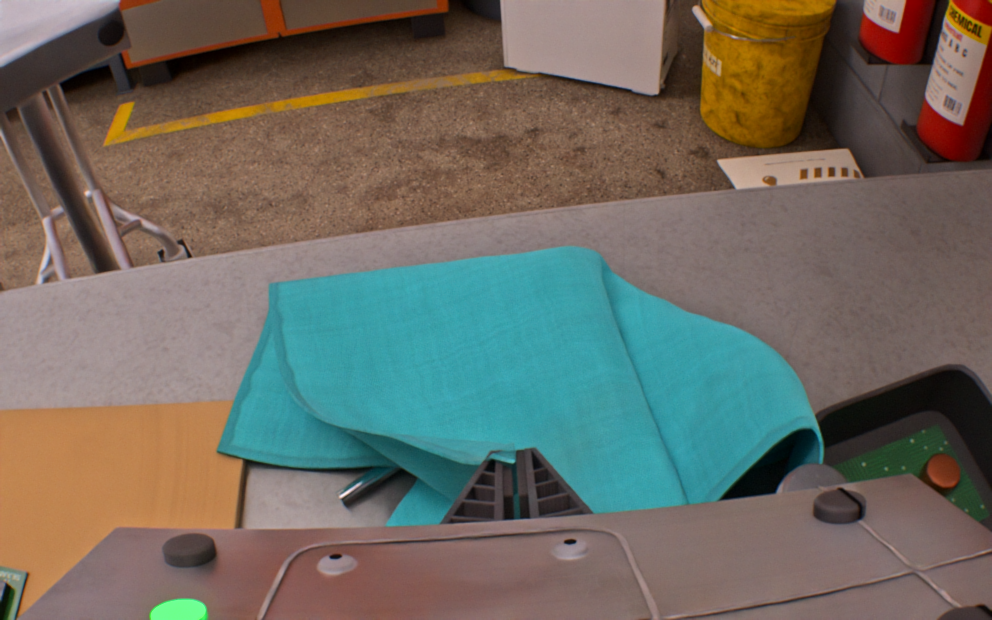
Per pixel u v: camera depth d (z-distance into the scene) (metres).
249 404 0.277
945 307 0.294
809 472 0.181
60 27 0.487
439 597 0.071
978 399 0.239
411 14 2.066
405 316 0.289
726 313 0.299
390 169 1.797
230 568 0.079
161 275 0.330
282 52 2.195
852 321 0.293
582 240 0.328
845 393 0.271
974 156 1.167
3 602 0.221
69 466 0.263
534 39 1.934
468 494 0.168
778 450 0.256
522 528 0.086
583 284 0.278
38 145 0.586
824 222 0.329
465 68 2.060
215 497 0.254
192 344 0.303
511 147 1.824
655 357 0.271
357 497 0.255
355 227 1.678
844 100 1.723
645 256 0.321
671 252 0.321
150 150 1.931
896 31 1.253
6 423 0.276
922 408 0.258
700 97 1.930
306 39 2.234
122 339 0.307
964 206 0.333
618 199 1.690
